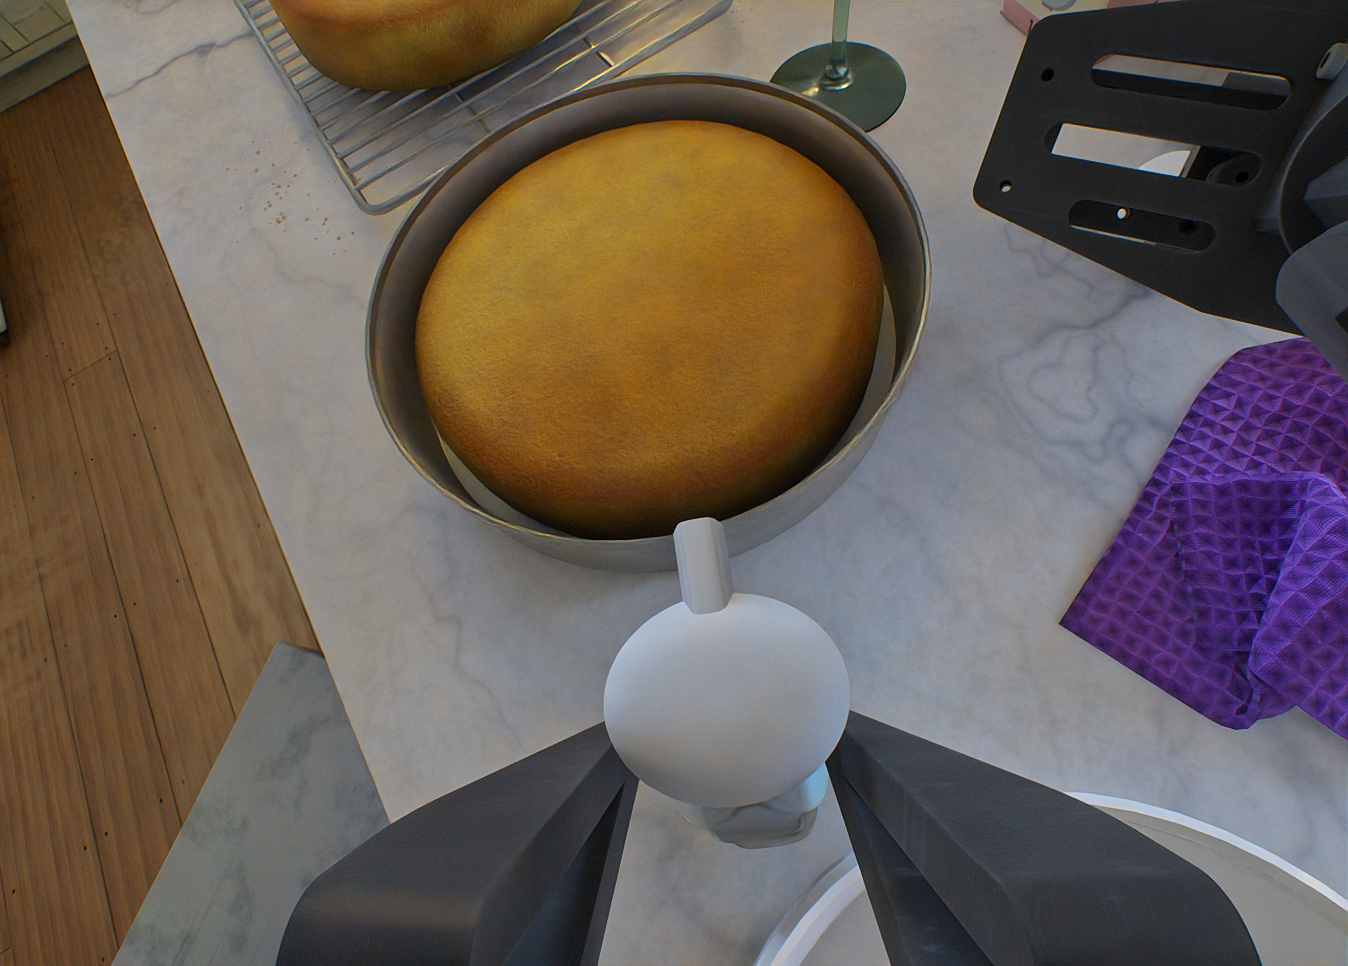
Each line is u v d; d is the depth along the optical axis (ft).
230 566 4.582
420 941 0.208
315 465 1.119
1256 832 0.745
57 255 6.061
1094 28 0.507
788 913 0.554
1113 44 0.506
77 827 4.065
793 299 0.914
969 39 1.252
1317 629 0.729
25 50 6.643
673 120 1.148
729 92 1.079
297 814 1.368
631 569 0.939
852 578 0.916
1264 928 0.555
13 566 4.856
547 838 0.271
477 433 0.919
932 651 0.866
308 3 1.272
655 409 0.881
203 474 4.905
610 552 0.851
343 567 1.040
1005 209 0.570
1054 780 0.793
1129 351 0.977
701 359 0.897
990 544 0.905
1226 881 0.537
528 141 1.131
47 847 4.047
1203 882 0.203
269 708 1.461
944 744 0.824
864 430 0.801
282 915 1.301
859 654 0.878
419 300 1.104
